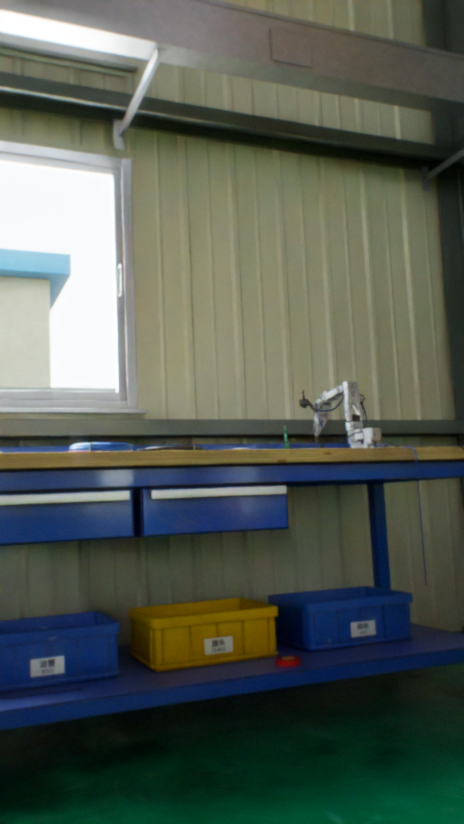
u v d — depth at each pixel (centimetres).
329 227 343.1
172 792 177.3
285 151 337.7
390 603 246.4
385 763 190.5
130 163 307.8
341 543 322.3
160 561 292.6
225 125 312.3
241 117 314.3
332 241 342.6
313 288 335.5
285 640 248.8
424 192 366.0
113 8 248.0
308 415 325.7
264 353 321.5
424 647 235.1
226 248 322.0
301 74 274.4
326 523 321.8
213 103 329.3
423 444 344.0
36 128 298.0
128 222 304.0
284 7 350.3
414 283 354.6
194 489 203.8
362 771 185.6
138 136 313.9
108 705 191.5
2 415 276.3
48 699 190.6
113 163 305.1
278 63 269.2
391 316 349.0
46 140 297.0
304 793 173.2
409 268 354.9
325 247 338.9
